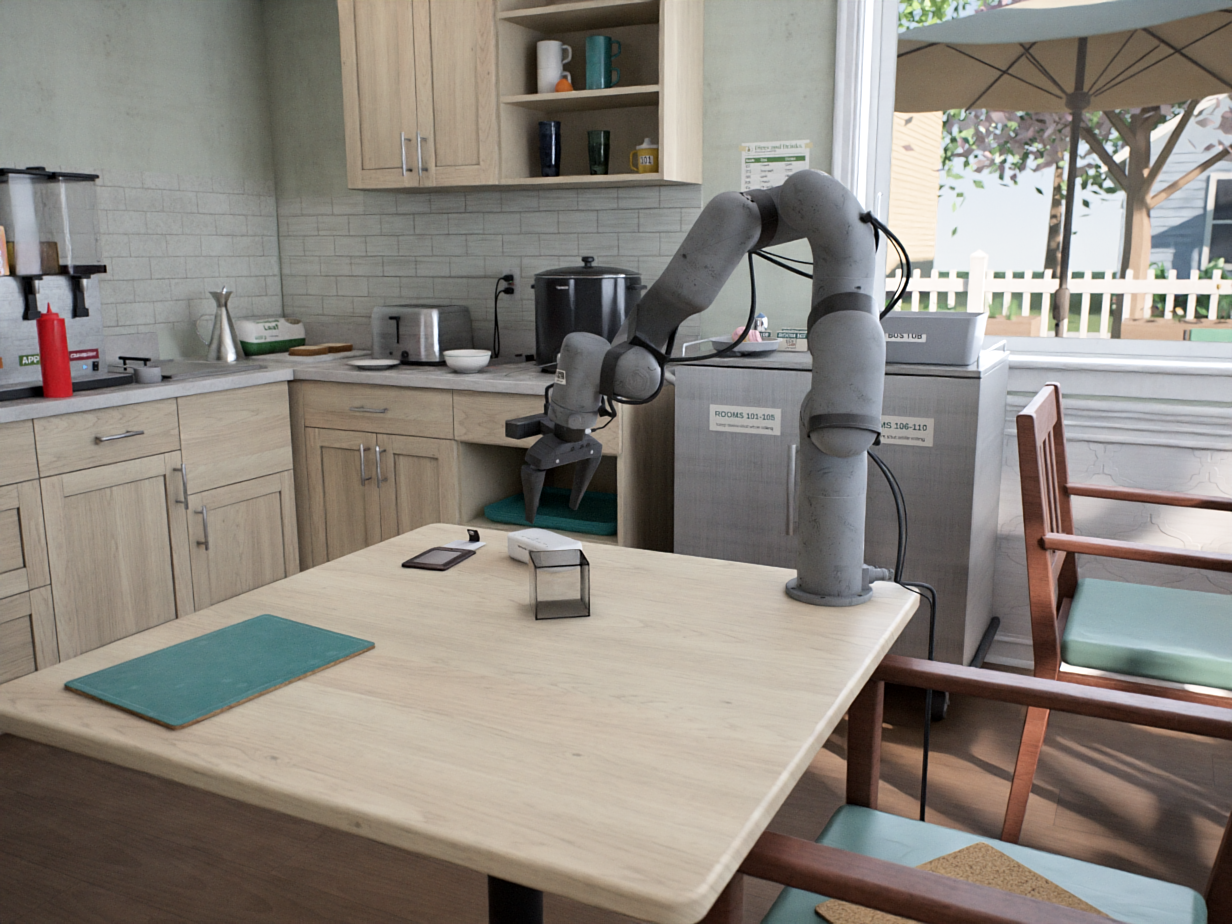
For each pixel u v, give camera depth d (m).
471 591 1.603
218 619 1.488
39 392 2.862
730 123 3.365
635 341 1.603
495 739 1.119
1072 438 3.069
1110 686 2.126
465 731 1.138
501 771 1.051
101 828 2.368
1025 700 1.405
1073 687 1.405
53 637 2.854
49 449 2.797
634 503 3.183
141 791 2.527
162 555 3.155
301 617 1.494
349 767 1.061
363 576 1.680
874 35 3.219
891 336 2.723
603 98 3.284
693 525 3.005
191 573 3.251
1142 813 2.412
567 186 3.528
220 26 3.927
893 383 2.686
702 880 0.869
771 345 2.927
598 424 3.079
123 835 2.339
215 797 2.496
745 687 1.249
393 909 2.069
